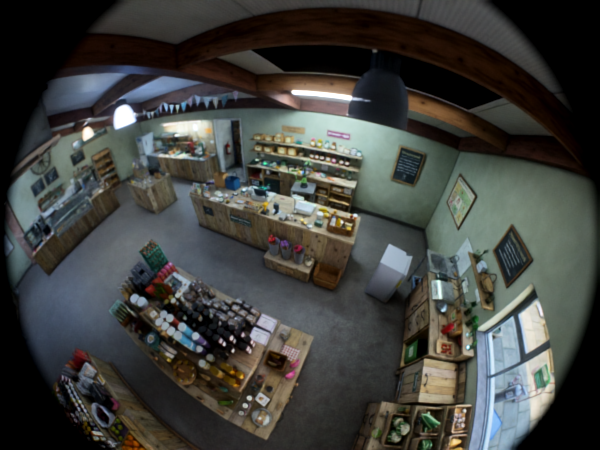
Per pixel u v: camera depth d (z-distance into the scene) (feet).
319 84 6.757
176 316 6.027
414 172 12.778
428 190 13.150
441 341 5.650
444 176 11.884
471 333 5.072
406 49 2.157
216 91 8.326
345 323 9.415
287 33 2.634
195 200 12.611
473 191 8.040
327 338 8.787
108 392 3.381
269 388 5.108
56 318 5.507
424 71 3.595
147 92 7.820
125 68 2.376
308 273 10.570
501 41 0.871
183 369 5.200
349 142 13.509
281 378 5.681
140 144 19.848
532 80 1.017
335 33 2.405
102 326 6.931
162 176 14.901
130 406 3.739
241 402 4.839
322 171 15.860
